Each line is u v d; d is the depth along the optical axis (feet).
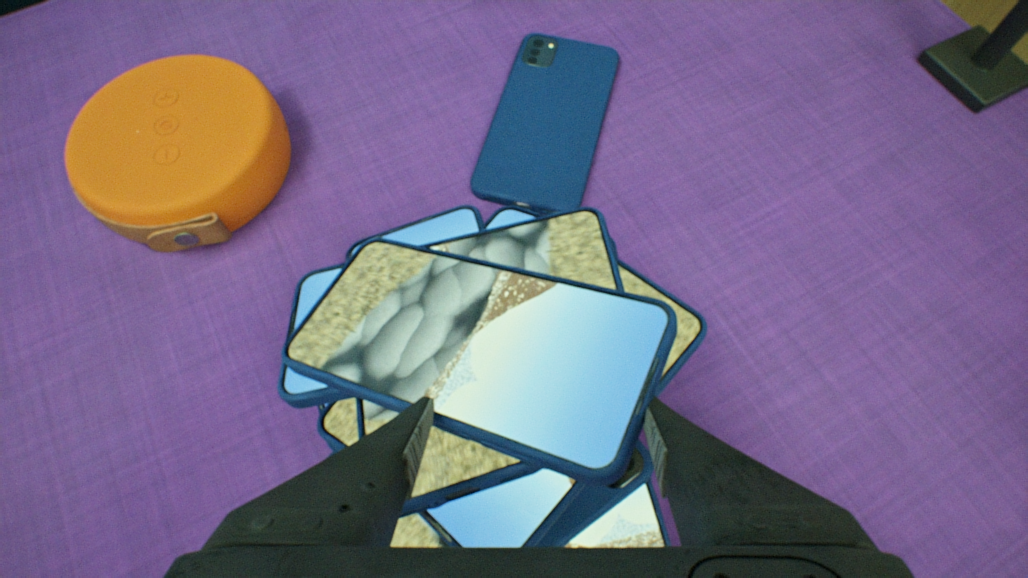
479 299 0.780
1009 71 1.381
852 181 1.287
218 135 1.159
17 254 1.201
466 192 1.269
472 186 1.241
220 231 1.143
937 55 1.400
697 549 0.372
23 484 1.006
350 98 1.382
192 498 0.999
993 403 1.075
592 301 0.737
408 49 1.451
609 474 0.598
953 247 1.217
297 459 1.029
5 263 1.192
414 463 0.582
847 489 1.010
